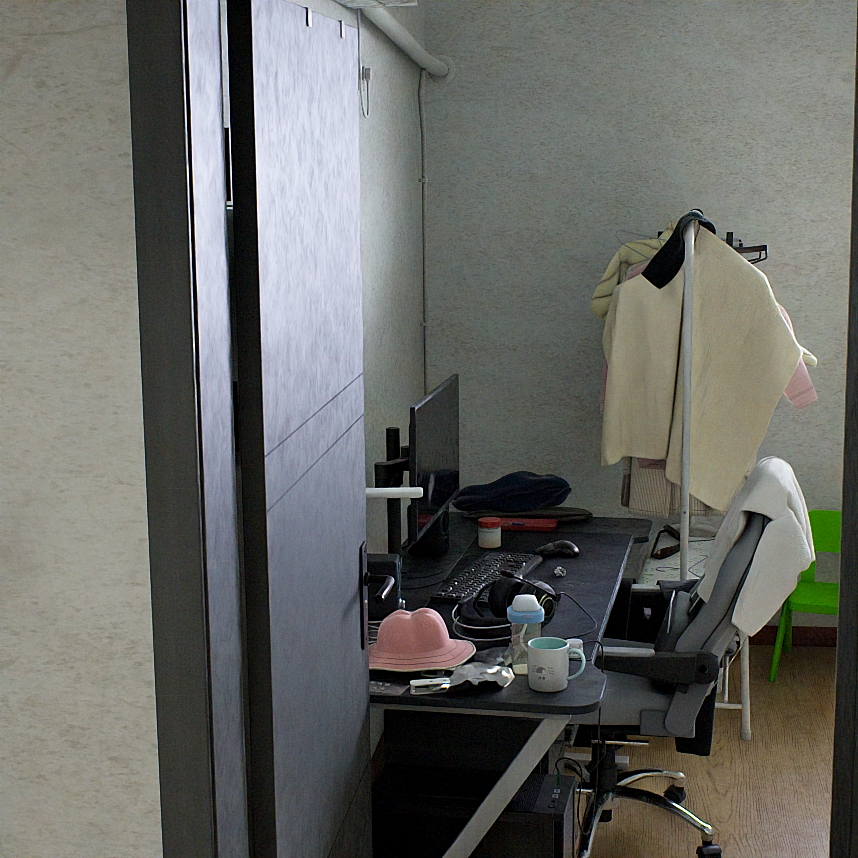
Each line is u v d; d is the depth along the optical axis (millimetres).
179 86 1954
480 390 5844
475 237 5750
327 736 2741
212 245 2080
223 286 2138
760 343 4806
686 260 4724
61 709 2130
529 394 5823
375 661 3319
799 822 4338
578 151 5651
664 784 4609
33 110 1994
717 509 4950
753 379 4852
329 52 2696
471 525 4588
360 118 4345
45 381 2054
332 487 2765
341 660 2868
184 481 2041
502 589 3602
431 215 5756
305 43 2498
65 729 2135
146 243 1993
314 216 2584
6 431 2072
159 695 2096
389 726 3644
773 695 5334
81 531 2083
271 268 2281
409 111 5290
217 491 2118
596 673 3302
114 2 1958
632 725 3995
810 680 5476
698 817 4381
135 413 2046
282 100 2340
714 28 5520
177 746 2105
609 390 4907
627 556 4233
